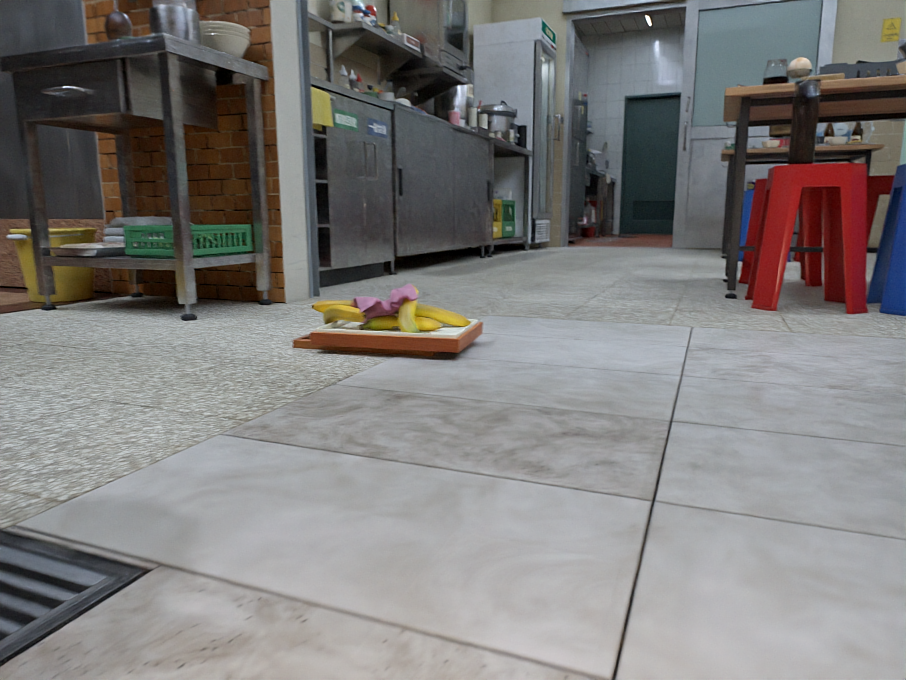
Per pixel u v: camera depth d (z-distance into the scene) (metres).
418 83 4.319
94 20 2.418
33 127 2.075
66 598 0.531
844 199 1.985
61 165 2.612
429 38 4.163
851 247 1.991
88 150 2.542
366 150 2.908
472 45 5.717
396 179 3.265
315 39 3.546
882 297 2.036
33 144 2.079
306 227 2.395
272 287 2.323
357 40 3.821
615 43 9.767
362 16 3.539
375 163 3.000
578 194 6.685
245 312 2.101
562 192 6.156
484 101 5.652
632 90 9.790
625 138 9.941
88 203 2.591
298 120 2.307
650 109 9.842
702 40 5.465
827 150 4.197
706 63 5.483
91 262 2.050
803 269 3.050
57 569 0.575
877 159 5.175
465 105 4.779
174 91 1.825
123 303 2.330
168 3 2.279
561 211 6.192
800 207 2.993
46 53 1.936
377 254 3.161
